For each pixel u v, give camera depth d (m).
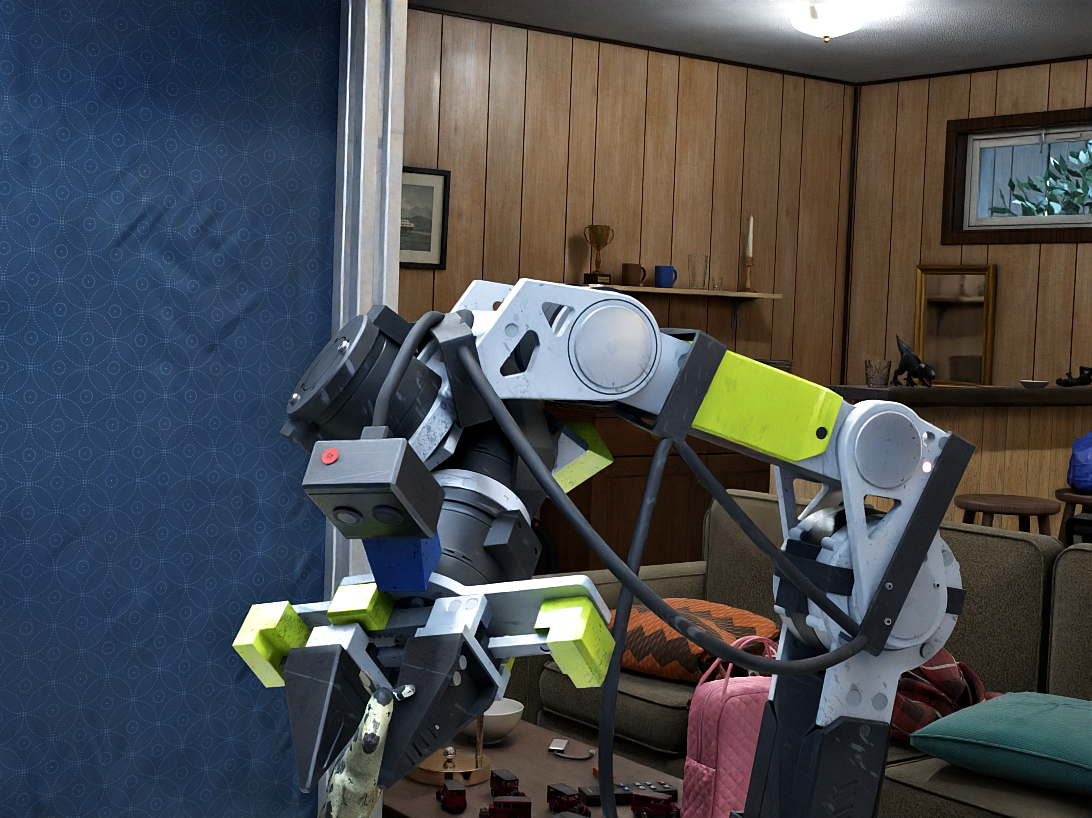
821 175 7.416
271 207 1.271
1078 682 3.343
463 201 6.206
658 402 0.731
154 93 1.201
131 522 1.213
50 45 1.147
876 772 0.780
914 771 3.061
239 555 1.274
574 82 6.497
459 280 6.220
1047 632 3.459
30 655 1.169
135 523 1.215
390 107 1.290
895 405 0.761
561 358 0.703
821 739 0.770
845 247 7.550
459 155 6.179
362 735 0.602
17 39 1.132
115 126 1.183
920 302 7.189
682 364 0.730
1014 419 5.727
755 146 7.144
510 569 0.688
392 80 1.288
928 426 0.768
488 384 0.668
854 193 7.532
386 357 0.696
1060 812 2.821
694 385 0.728
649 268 6.812
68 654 1.188
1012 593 3.484
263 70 1.258
